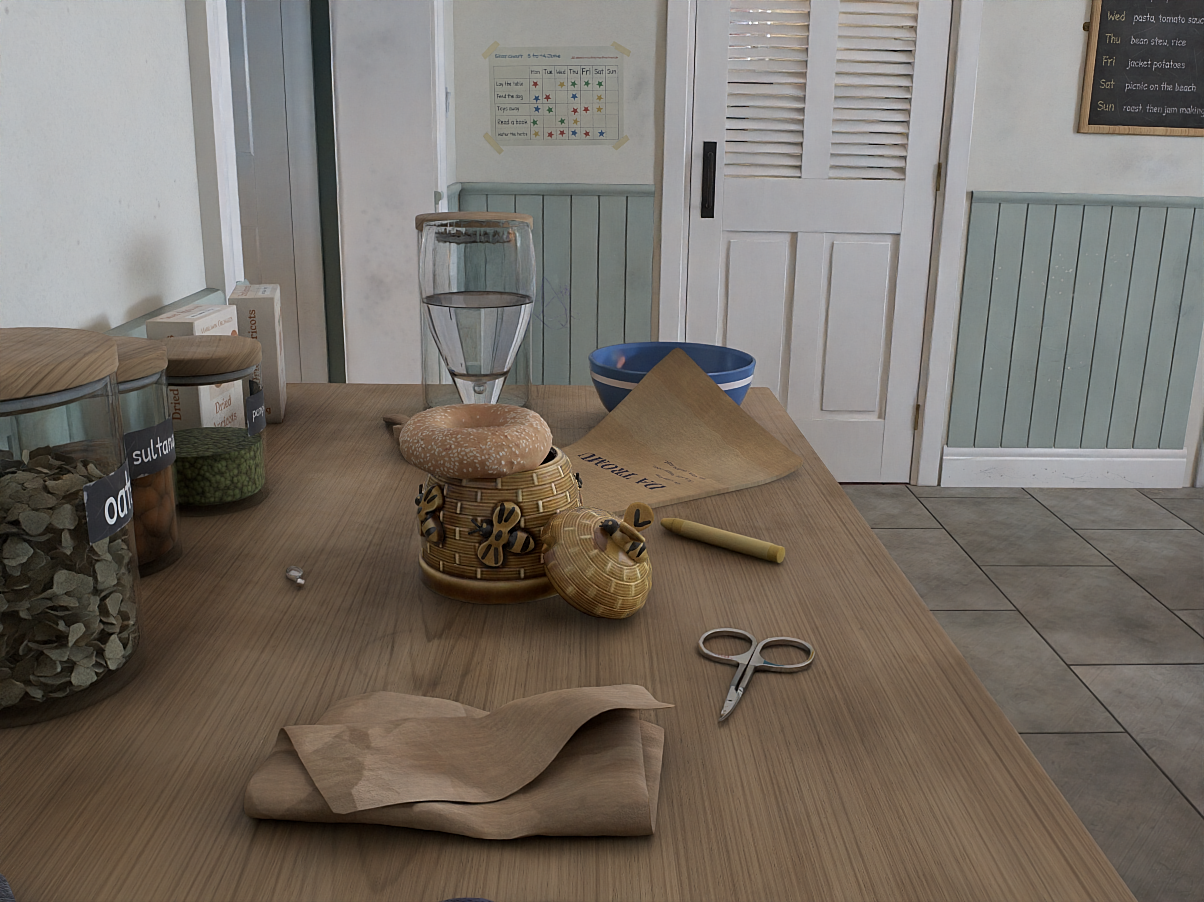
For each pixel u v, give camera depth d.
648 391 0.915
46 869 0.393
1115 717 2.304
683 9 3.360
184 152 1.092
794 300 3.641
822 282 3.639
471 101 3.442
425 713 0.497
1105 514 3.553
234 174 1.203
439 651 0.568
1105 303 3.651
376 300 3.063
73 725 0.490
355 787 0.417
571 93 3.439
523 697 0.524
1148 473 3.812
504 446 0.597
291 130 3.444
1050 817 0.434
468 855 0.408
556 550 0.591
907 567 3.097
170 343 0.765
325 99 3.432
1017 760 0.475
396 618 0.606
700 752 0.479
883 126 3.505
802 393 3.730
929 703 0.522
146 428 0.636
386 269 3.040
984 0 3.383
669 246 3.563
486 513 0.614
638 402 0.916
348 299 3.061
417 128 2.936
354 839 0.416
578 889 0.390
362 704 0.499
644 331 3.650
